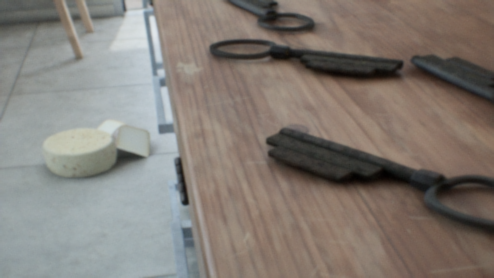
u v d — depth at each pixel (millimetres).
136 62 2691
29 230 1610
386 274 227
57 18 3290
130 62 2693
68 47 2899
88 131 1921
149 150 1950
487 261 232
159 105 781
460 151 306
